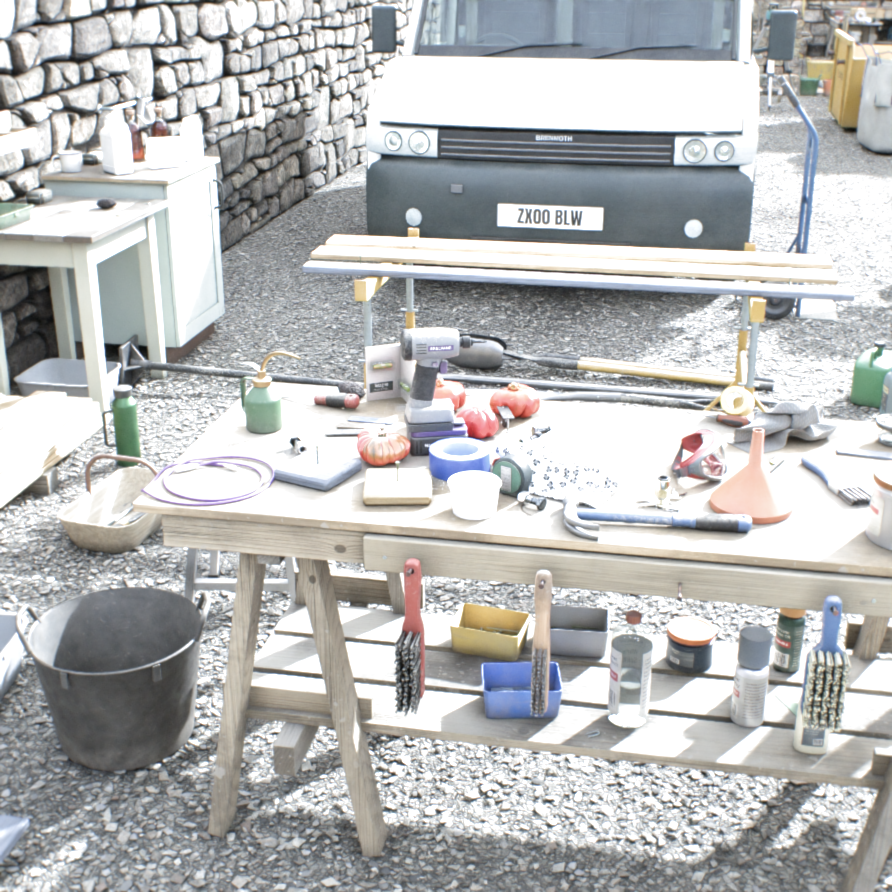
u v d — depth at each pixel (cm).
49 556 384.4
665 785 281.8
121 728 279.1
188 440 475.5
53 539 396.8
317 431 264.7
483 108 623.2
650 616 352.0
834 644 207.2
